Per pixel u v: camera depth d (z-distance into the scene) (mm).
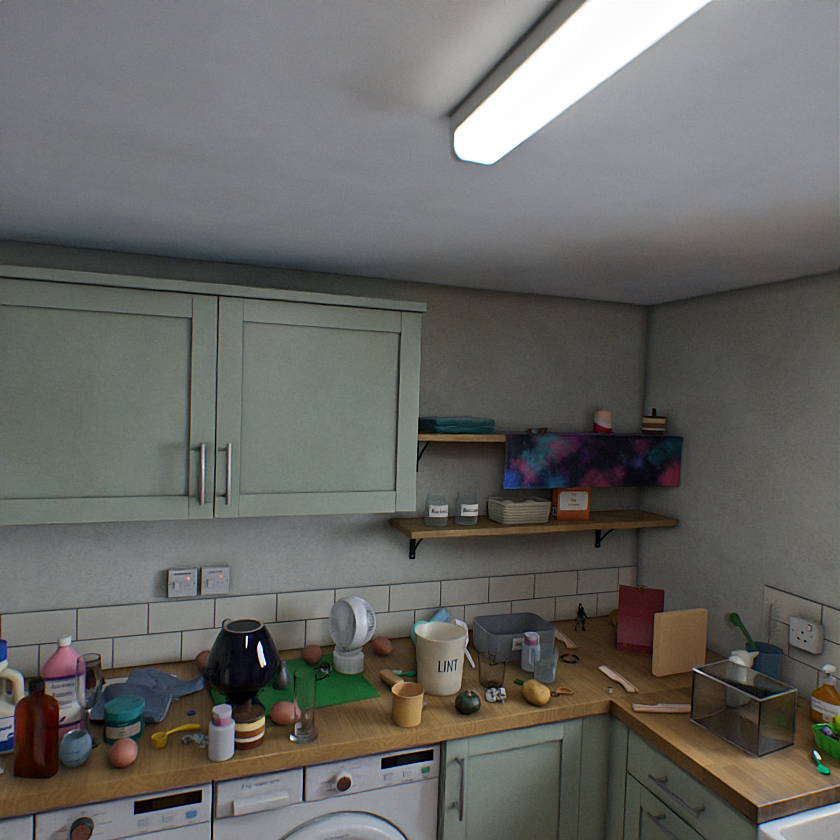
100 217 1517
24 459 1574
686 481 2375
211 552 2031
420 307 1897
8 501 1559
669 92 827
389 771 1661
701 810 1528
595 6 591
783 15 659
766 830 1353
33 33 737
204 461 1677
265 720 1662
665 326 2495
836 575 1822
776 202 1249
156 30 723
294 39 732
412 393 1917
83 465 1620
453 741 1694
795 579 1944
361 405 1871
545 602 2470
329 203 1349
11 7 688
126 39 744
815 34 690
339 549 2179
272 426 1783
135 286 1624
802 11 651
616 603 2590
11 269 1526
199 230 1609
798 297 1951
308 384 1813
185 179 1227
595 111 888
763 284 2063
